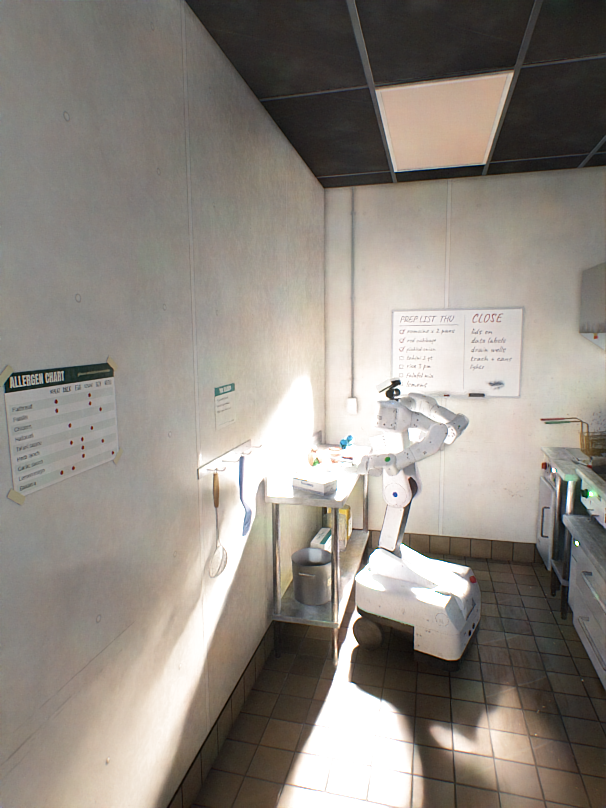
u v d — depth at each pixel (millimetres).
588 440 3326
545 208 3513
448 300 3743
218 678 2095
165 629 1660
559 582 3393
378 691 2458
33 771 1111
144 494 1519
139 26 1439
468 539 3917
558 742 2140
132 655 1476
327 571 2763
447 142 2924
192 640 1853
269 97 2400
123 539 1420
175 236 1666
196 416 1844
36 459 1097
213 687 2047
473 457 3839
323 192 3838
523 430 3729
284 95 2383
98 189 1281
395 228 3770
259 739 2170
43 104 1096
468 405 3801
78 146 1206
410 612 2596
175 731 1742
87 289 1249
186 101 1718
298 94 2349
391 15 1781
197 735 1912
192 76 1756
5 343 1013
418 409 2912
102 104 1289
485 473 3832
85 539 1262
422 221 3718
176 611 1730
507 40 1937
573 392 3615
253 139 2352
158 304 1572
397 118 2596
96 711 1320
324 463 3224
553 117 2629
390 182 3714
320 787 1936
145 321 1503
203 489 1915
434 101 2411
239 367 2245
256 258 2428
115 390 1368
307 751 2106
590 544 2533
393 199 3748
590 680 2521
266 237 2565
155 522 1584
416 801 1874
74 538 1223
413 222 3734
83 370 1238
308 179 3379
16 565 1052
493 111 2525
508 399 3727
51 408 1136
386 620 2677
